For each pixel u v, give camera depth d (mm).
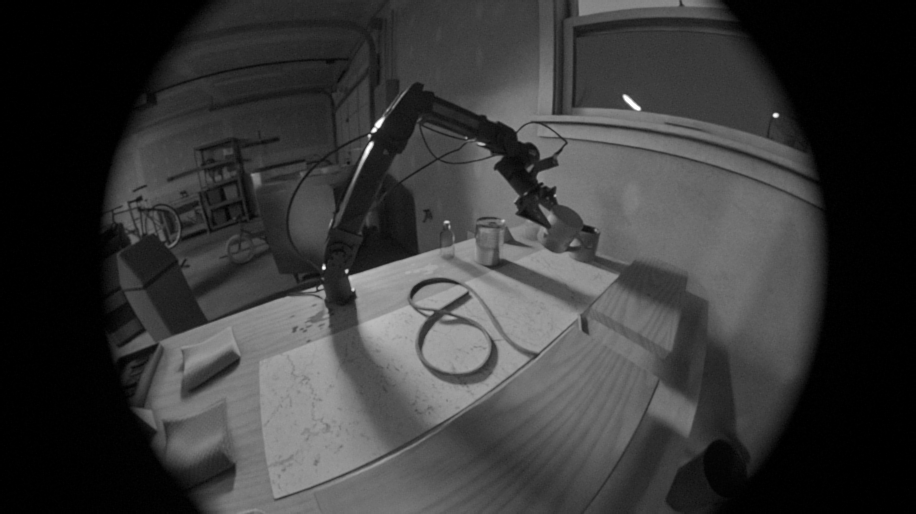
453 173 1415
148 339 815
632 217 672
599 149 692
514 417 192
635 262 478
